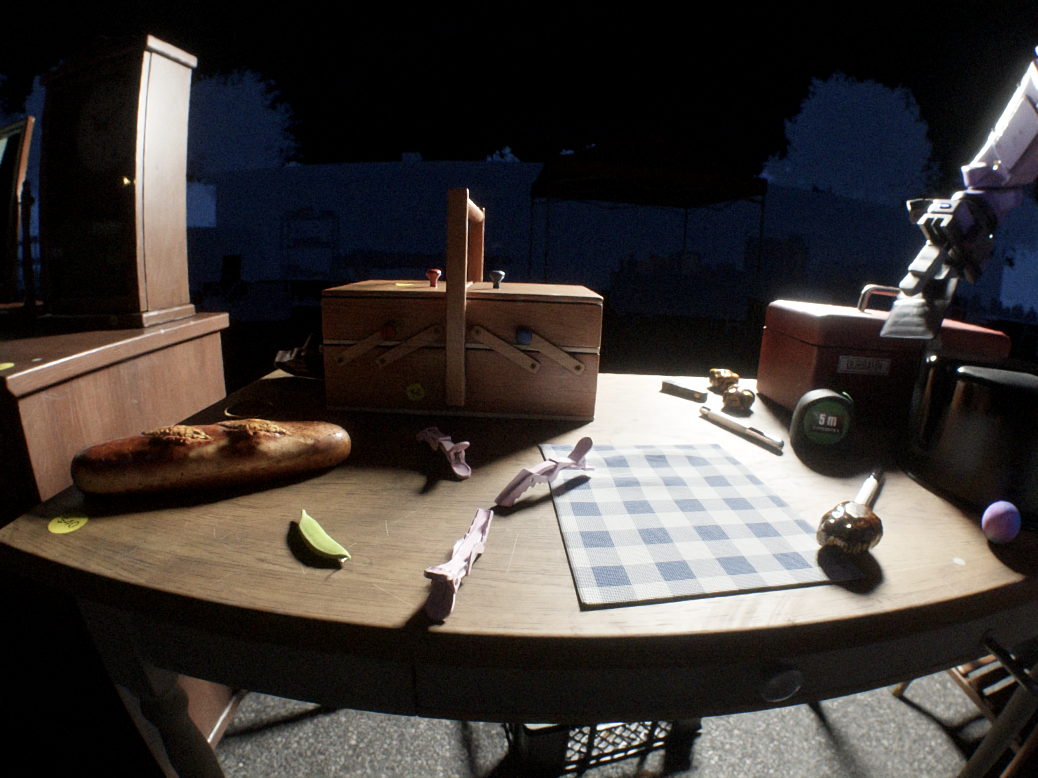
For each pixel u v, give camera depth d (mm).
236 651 325
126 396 579
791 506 389
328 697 334
